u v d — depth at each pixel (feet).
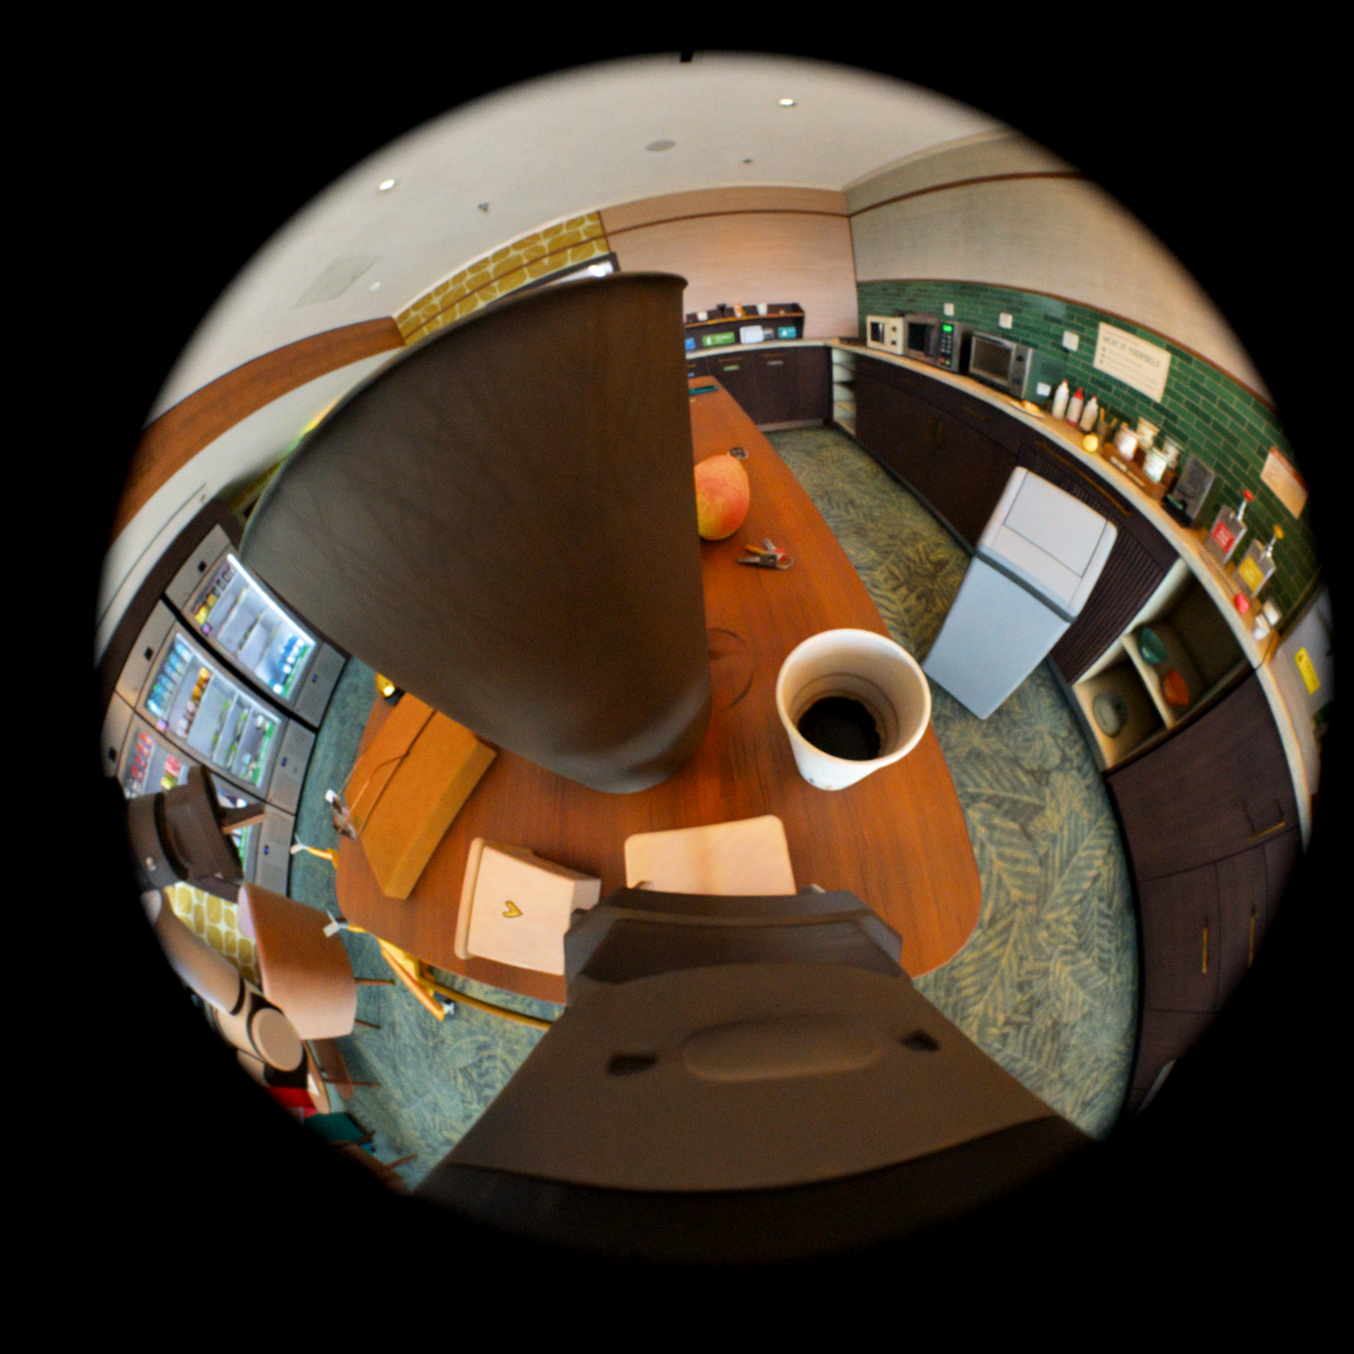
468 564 0.208
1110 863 1.976
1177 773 1.254
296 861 3.503
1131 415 1.503
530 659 0.322
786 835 0.803
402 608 0.207
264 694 4.050
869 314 6.446
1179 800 1.155
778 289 6.442
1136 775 1.882
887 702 0.737
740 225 4.472
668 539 0.359
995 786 3.098
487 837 0.900
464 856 0.865
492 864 0.587
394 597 0.195
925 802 0.771
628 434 0.227
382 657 0.257
